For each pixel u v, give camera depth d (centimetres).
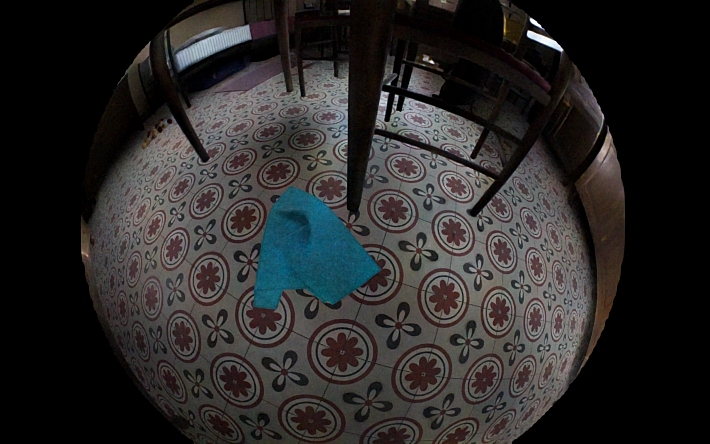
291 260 40.8
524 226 52.2
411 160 63.0
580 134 45.9
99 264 27.1
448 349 33.6
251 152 61.9
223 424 18.3
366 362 32.5
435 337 35.3
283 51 66.9
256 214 48.7
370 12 11.4
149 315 28.9
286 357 31.8
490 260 45.2
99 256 29.1
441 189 57.1
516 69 16.6
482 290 40.8
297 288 39.5
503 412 20.2
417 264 44.2
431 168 61.8
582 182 49.2
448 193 56.5
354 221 49.3
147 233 42.0
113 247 35.3
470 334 35.1
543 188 65.8
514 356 30.3
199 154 55.0
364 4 10.5
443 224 50.4
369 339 35.1
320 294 38.1
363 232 47.8
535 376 24.3
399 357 33.1
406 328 36.4
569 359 20.9
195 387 22.6
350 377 30.6
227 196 51.4
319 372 30.8
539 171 73.4
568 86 40.1
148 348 22.9
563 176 79.2
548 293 38.9
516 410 18.6
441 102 30.0
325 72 112.4
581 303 33.7
